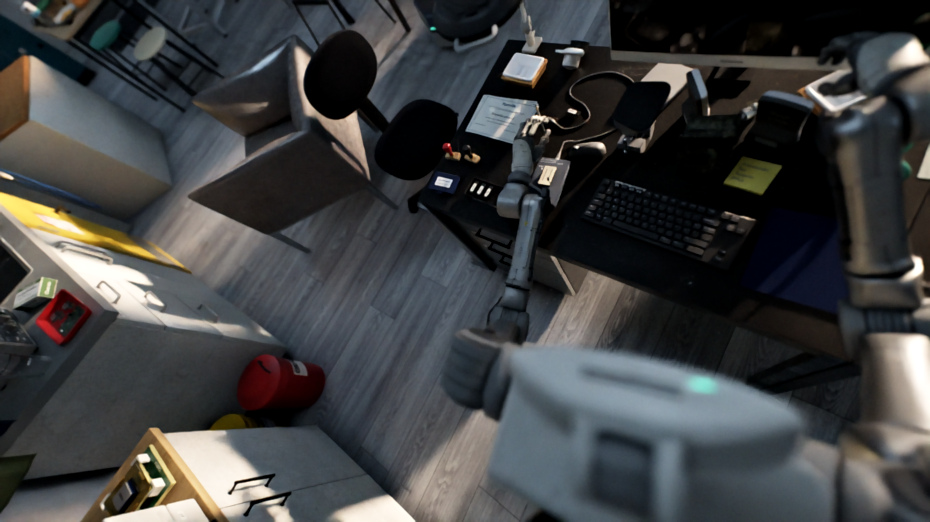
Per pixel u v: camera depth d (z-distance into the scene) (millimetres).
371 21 3133
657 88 959
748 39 881
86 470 1636
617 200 1040
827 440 1317
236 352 1924
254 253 2691
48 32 3209
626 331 1624
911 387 542
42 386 1434
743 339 1477
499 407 562
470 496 1633
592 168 1123
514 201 1045
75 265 1845
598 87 1214
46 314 1568
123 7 3625
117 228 3265
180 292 2169
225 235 2874
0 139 2718
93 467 1650
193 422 1892
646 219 993
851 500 409
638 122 945
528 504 1546
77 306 1532
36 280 1624
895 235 620
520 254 1029
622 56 1063
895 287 636
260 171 1840
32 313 1624
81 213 3086
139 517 1029
